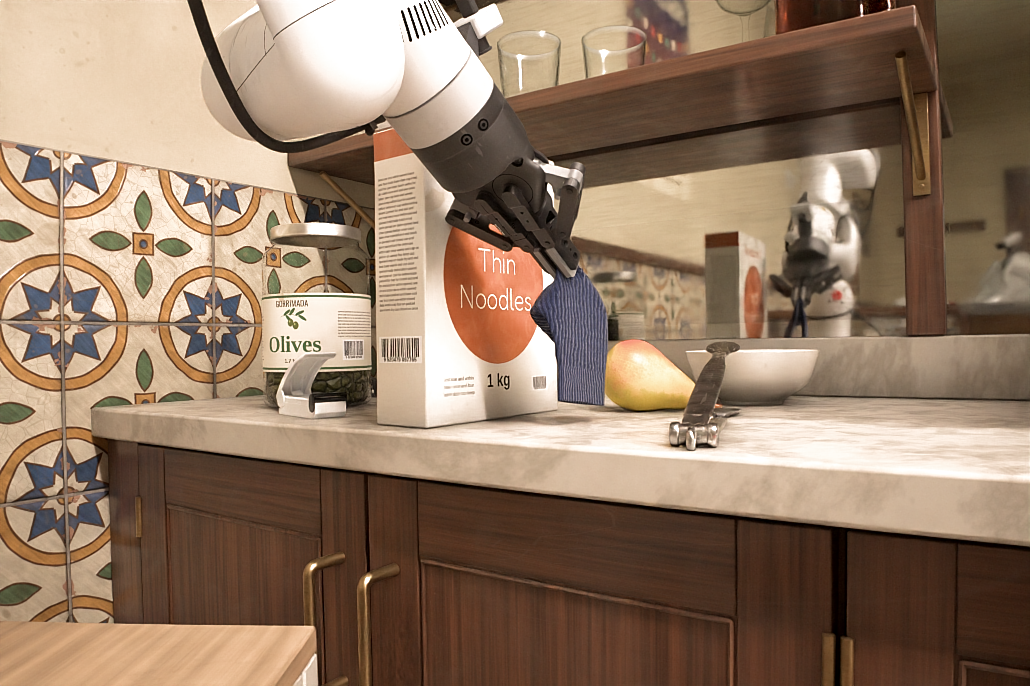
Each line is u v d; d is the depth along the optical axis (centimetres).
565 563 51.5
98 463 87.3
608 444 49.4
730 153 94.4
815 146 88.4
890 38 65.4
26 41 80.6
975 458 40.3
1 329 78.7
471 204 58.0
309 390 76.8
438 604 58.3
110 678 36.0
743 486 42.7
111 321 88.8
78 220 85.6
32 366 81.3
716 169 95.4
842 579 43.3
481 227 60.1
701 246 96.7
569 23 107.6
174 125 95.8
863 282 85.5
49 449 82.6
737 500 42.9
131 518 84.9
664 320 99.8
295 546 68.1
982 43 78.1
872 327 85.0
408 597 59.9
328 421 67.3
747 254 93.3
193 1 36.2
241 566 72.9
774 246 91.4
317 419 69.3
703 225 96.5
